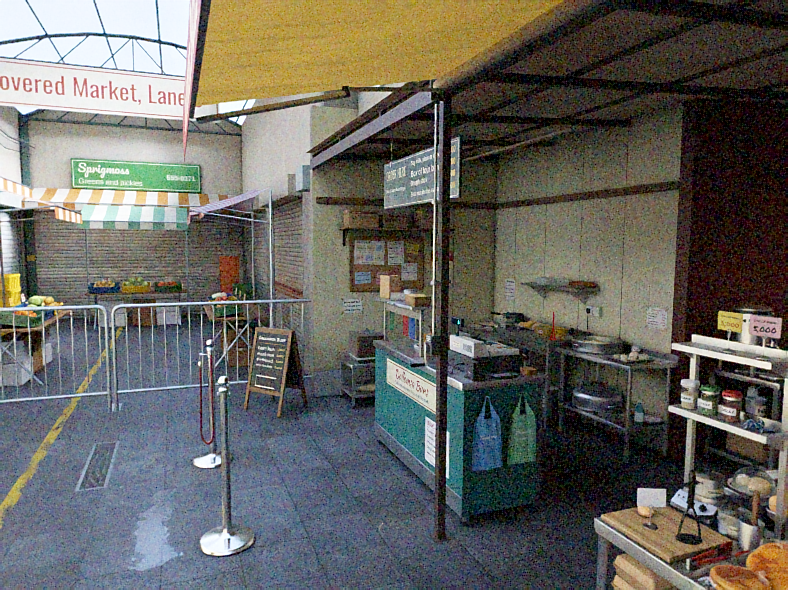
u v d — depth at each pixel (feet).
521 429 11.314
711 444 14.769
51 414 18.423
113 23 28.195
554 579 9.479
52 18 26.764
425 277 21.858
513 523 11.381
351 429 17.112
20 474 13.638
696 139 13.997
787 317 15.813
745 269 15.039
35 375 23.825
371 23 5.949
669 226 14.781
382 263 21.109
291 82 7.962
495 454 11.168
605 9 6.295
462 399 10.990
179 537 10.759
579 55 9.942
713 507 7.162
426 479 12.647
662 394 15.144
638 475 13.806
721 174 14.424
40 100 20.389
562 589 9.204
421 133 17.056
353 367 19.073
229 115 7.958
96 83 20.986
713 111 14.133
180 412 18.728
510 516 11.675
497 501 11.427
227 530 10.523
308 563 9.909
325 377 20.723
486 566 9.850
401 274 21.425
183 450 15.288
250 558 10.055
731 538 6.825
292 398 20.514
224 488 10.444
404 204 13.668
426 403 12.551
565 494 12.725
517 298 21.467
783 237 15.470
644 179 15.523
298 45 6.285
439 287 10.352
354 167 20.442
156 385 22.272
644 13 8.082
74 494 12.571
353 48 6.798
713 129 14.185
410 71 8.632
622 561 7.082
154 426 17.278
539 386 11.615
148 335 34.368
